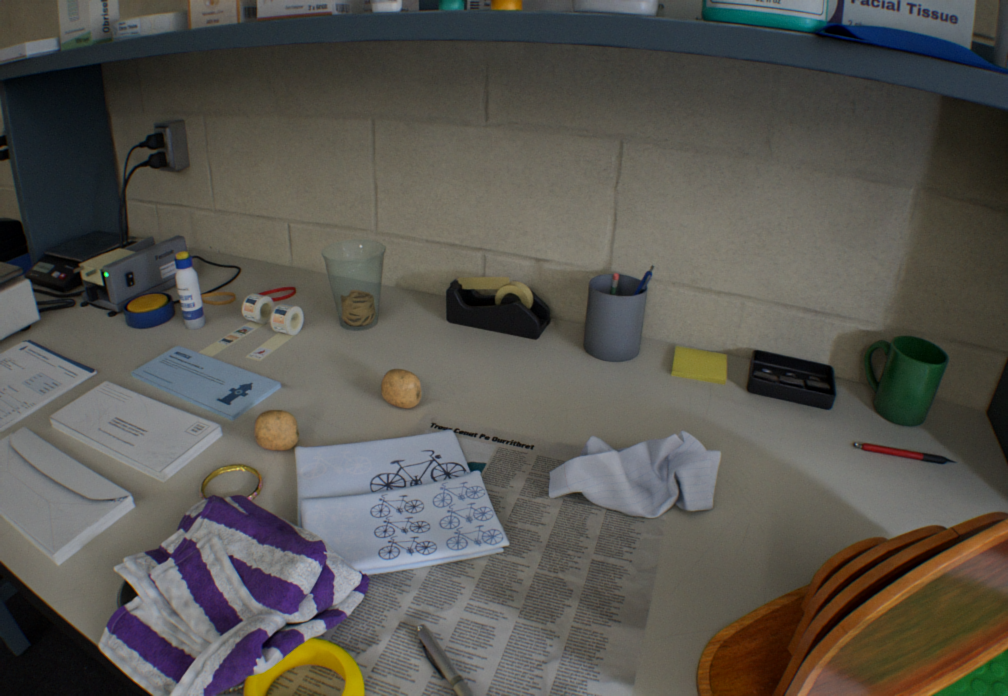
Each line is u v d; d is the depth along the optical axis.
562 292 0.980
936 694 0.389
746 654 0.444
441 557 0.534
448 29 0.570
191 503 0.596
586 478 0.608
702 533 0.580
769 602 0.490
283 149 1.085
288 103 1.040
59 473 0.590
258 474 0.634
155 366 0.823
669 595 0.513
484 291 1.038
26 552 0.507
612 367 0.866
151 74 1.145
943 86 0.416
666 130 0.813
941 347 0.764
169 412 0.713
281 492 0.621
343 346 0.905
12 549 0.507
